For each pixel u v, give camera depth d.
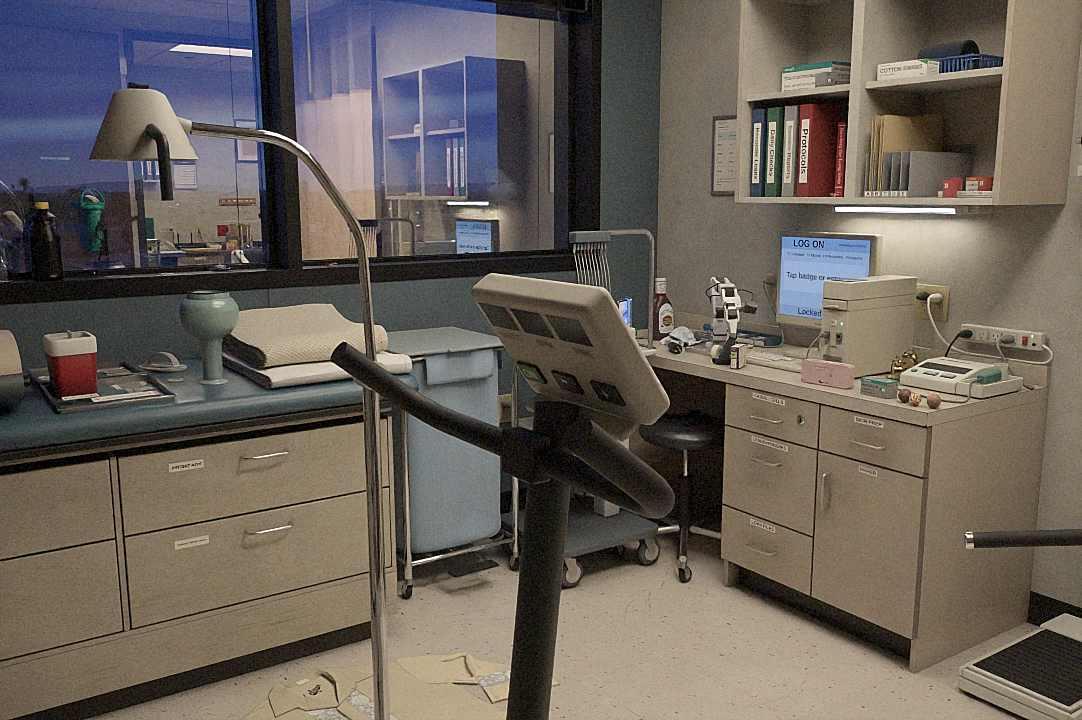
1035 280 2.815
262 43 3.213
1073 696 2.341
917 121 2.890
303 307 3.064
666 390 3.703
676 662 2.689
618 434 0.982
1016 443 2.752
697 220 3.955
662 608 3.038
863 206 3.178
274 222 3.323
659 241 4.162
